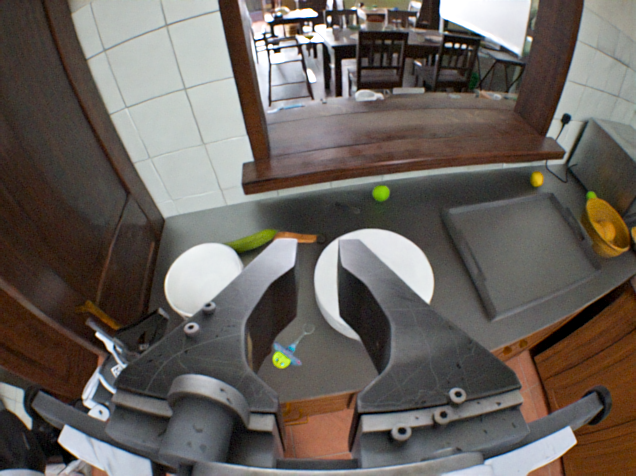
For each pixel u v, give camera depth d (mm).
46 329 969
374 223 739
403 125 778
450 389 56
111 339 346
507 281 591
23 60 227
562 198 756
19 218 269
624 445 394
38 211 310
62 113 361
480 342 519
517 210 726
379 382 60
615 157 583
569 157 853
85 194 443
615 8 323
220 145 668
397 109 842
